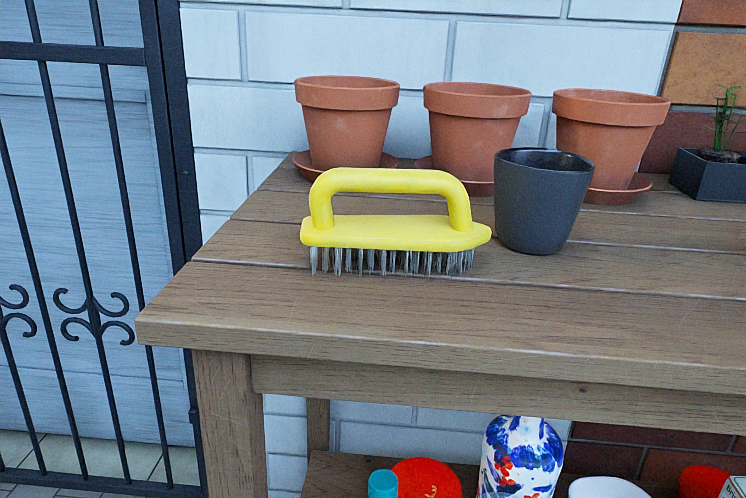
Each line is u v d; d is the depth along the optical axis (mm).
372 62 757
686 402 389
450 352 351
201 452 1105
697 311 404
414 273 441
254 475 448
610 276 454
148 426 1338
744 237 554
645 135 605
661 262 485
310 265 448
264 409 1048
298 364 403
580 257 488
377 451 1062
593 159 620
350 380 406
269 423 1054
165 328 362
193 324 359
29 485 1239
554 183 442
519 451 741
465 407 407
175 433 1341
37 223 1123
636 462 1020
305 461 1089
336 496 890
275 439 1071
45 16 947
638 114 578
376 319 373
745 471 1007
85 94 995
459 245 423
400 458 972
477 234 435
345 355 359
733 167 646
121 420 1337
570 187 445
